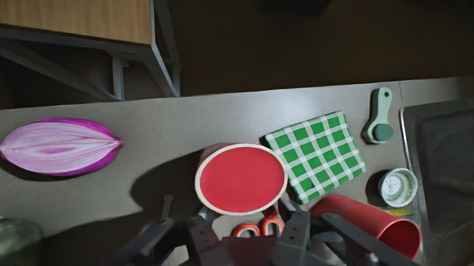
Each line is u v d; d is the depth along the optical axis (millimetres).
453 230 388
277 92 247
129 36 303
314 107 267
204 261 63
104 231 188
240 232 224
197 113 215
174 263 211
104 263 72
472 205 467
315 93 267
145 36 311
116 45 319
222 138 225
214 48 1098
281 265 60
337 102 280
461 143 533
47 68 418
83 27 283
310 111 265
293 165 248
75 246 181
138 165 196
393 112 320
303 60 1298
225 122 226
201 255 67
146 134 198
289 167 245
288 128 242
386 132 285
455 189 555
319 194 260
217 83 1109
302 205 265
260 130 241
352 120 291
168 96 677
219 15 1102
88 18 285
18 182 166
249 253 76
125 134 192
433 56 1763
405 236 214
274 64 1227
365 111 299
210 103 219
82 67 896
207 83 1090
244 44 1157
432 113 351
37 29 269
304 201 251
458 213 442
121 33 300
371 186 308
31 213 169
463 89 387
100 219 187
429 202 507
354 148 280
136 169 196
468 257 409
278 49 1234
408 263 66
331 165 270
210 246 75
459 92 382
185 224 108
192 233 87
